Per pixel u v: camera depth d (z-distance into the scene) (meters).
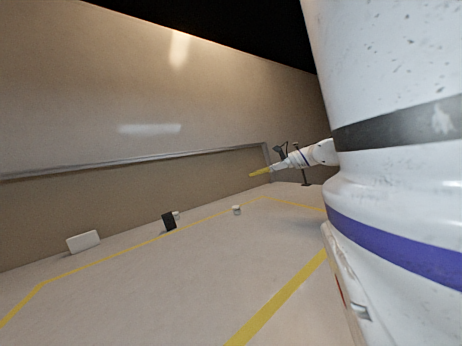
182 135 1.033
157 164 0.906
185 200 0.979
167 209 0.917
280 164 0.559
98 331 0.288
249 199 0.983
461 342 0.061
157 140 0.946
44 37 0.713
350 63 0.084
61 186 0.685
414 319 0.072
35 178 0.646
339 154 0.118
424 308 0.068
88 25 0.805
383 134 0.078
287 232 0.516
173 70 1.034
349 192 0.097
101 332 0.285
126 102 0.872
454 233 0.055
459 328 0.060
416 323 0.071
